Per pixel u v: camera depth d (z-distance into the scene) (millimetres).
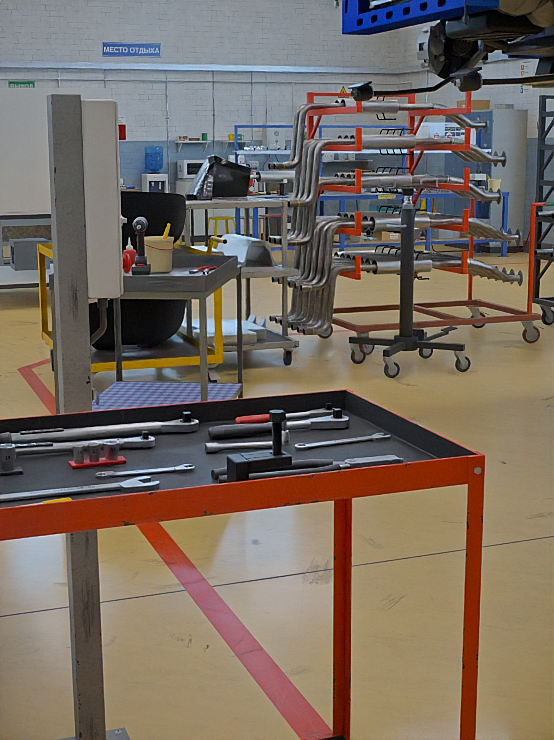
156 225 6360
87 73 15816
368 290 10746
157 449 1878
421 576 3609
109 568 3693
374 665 2990
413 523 4117
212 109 16537
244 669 2972
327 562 3737
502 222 13824
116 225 2295
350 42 17097
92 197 2267
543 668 2963
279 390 6374
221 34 16382
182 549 3865
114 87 15982
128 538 3977
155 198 6306
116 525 1505
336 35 16999
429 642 3127
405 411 5852
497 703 2778
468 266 7626
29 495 1612
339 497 1616
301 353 7505
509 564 3705
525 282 11310
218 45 16396
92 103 2233
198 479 1708
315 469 1709
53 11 15502
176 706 2776
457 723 2684
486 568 3672
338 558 2209
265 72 16716
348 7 4459
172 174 16503
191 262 5036
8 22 15322
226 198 7367
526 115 14189
